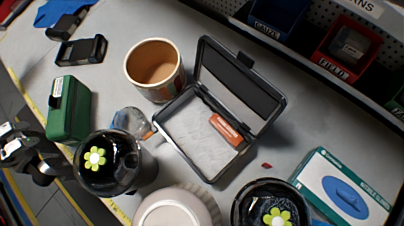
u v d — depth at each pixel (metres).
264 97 0.405
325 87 0.598
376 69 0.453
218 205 0.507
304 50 0.486
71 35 0.766
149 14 0.766
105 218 1.334
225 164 0.529
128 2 0.805
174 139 0.564
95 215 1.346
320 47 0.481
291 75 0.621
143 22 0.753
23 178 1.484
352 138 0.536
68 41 0.720
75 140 0.537
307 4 0.445
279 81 0.617
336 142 0.537
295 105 0.585
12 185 1.466
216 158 0.536
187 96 0.594
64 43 0.724
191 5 0.925
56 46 0.756
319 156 0.461
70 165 0.892
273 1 0.531
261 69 0.637
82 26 0.781
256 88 0.408
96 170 0.330
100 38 0.692
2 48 0.805
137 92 0.644
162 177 0.543
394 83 0.410
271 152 0.543
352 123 0.551
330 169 0.448
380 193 0.476
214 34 0.703
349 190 0.434
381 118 0.661
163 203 0.359
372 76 0.447
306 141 0.546
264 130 0.446
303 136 0.551
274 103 0.393
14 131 0.434
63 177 0.883
